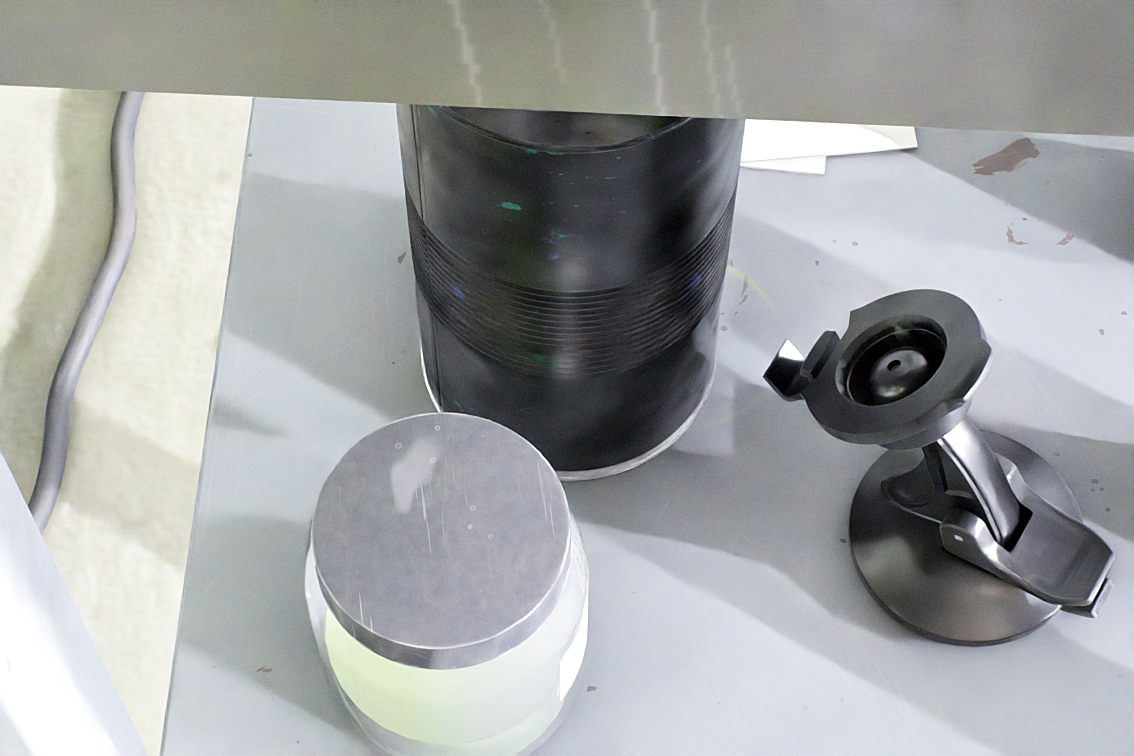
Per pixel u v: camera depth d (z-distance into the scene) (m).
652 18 0.182
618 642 0.738
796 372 0.729
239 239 0.810
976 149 0.827
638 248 0.640
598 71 0.188
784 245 0.808
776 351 0.788
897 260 0.805
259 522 0.759
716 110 0.192
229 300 0.798
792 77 0.188
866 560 0.743
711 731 0.724
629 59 0.187
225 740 0.723
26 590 0.407
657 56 0.186
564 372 0.698
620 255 0.640
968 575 0.732
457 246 0.656
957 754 0.720
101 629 1.061
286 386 0.782
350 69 0.190
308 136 0.830
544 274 0.647
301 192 0.819
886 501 0.748
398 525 0.643
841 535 0.756
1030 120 0.191
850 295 0.798
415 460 0.653
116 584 1.072
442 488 0.649
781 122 0.829
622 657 0.736
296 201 0.817
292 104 0.837
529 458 0.653
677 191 0.624
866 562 0.743
